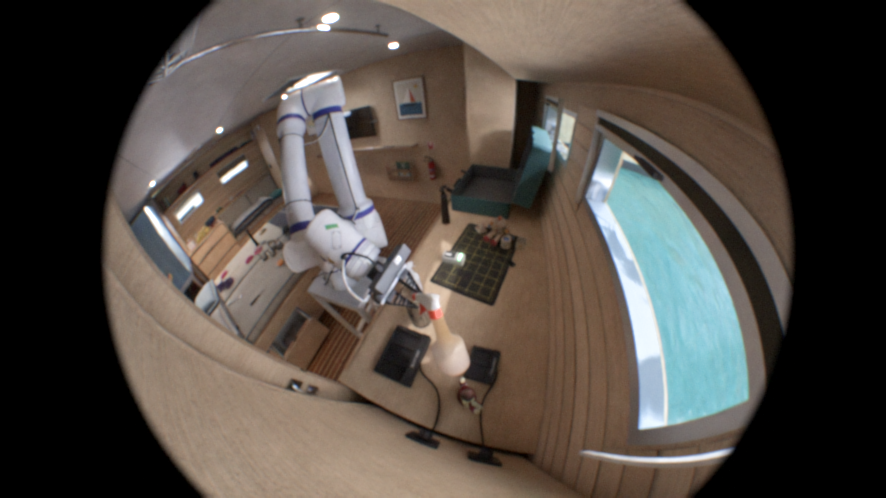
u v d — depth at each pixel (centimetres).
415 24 64.9
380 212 274.1
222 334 18.5
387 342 67.7
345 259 38.7
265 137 203.7
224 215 196.7
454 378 57.8
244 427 6.7
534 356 60.2
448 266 91.2
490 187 139.1
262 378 26.0
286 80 91.2
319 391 43.5
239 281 124.5
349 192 67.2
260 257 146.1
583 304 44.4
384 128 214.7
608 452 14.3
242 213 226.1
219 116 68.0
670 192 13.3
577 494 10.7
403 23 60.9
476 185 142.1
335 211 180.8
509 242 92.5
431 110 182.8
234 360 20.1
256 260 142.6
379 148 221.6
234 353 20.5
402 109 189.2
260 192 257.6
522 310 73.3
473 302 77.8
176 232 114.5
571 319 49.7
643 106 18.6
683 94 7.8
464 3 6.5
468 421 47.4
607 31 5.4
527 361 59.3
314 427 16.8
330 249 37.7
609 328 30.7
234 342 20.9
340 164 61.2
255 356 25.2
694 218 9.5
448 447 35.9
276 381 29.6
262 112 173.6
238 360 21.0
